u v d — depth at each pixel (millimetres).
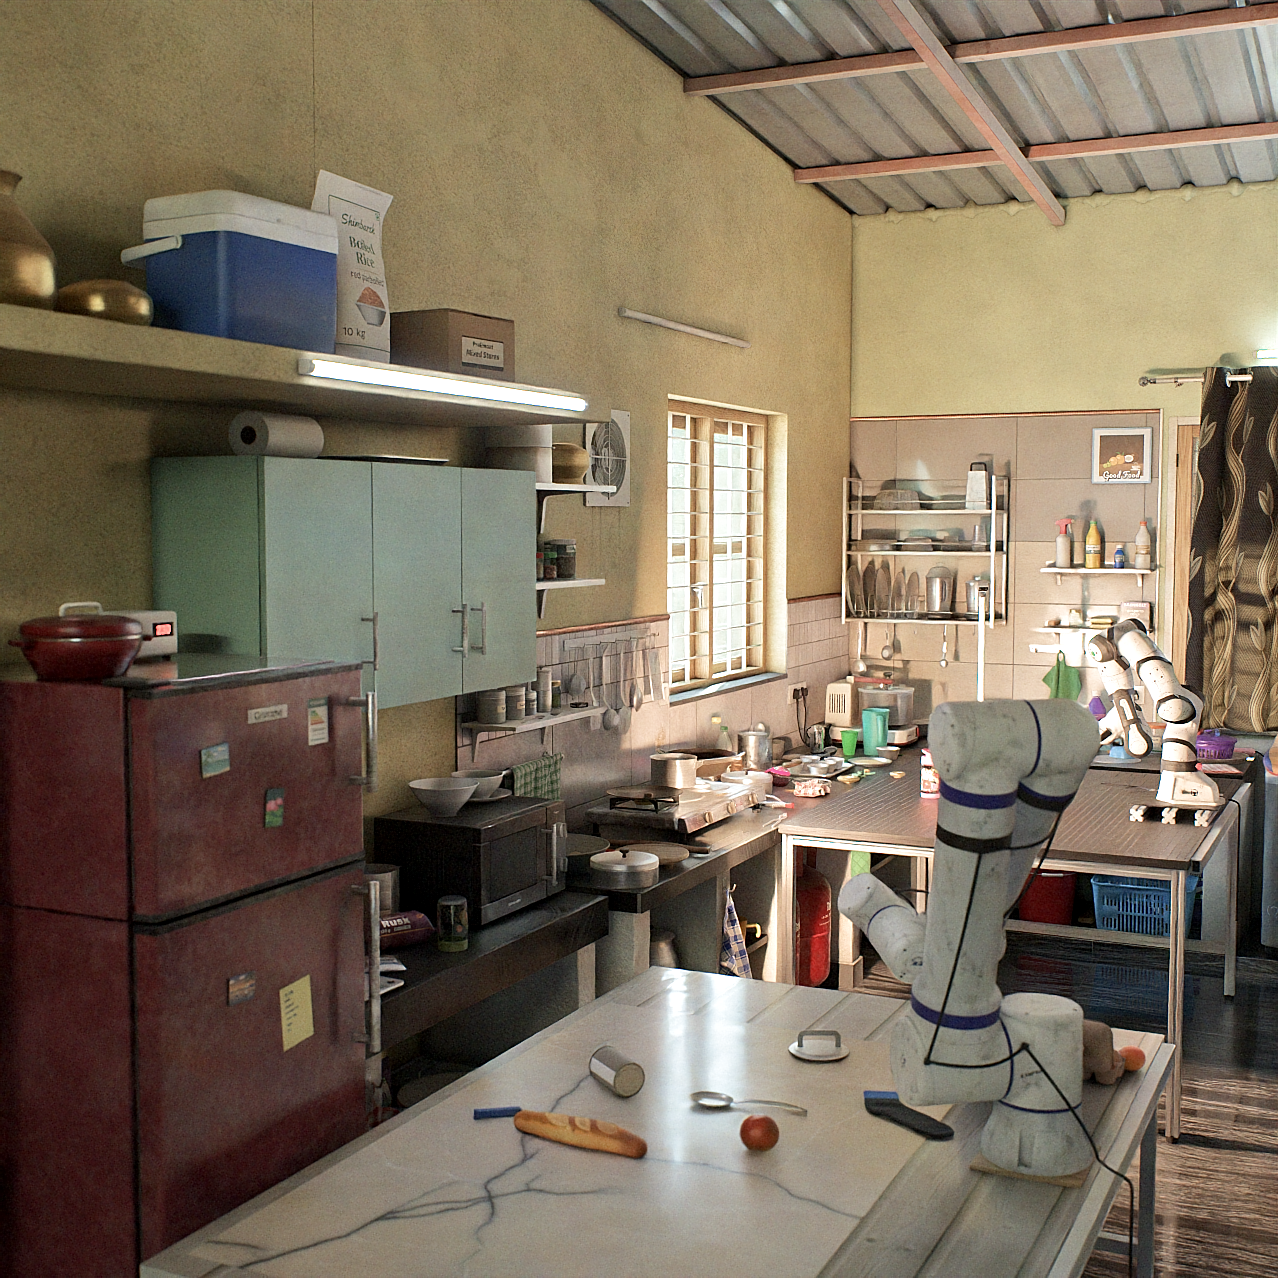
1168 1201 4424
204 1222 2815
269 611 3487
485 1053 4575
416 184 4513
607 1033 3676
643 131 5820
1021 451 7711
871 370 8017
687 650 6581
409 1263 2538
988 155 6852
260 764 2914
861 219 7987
